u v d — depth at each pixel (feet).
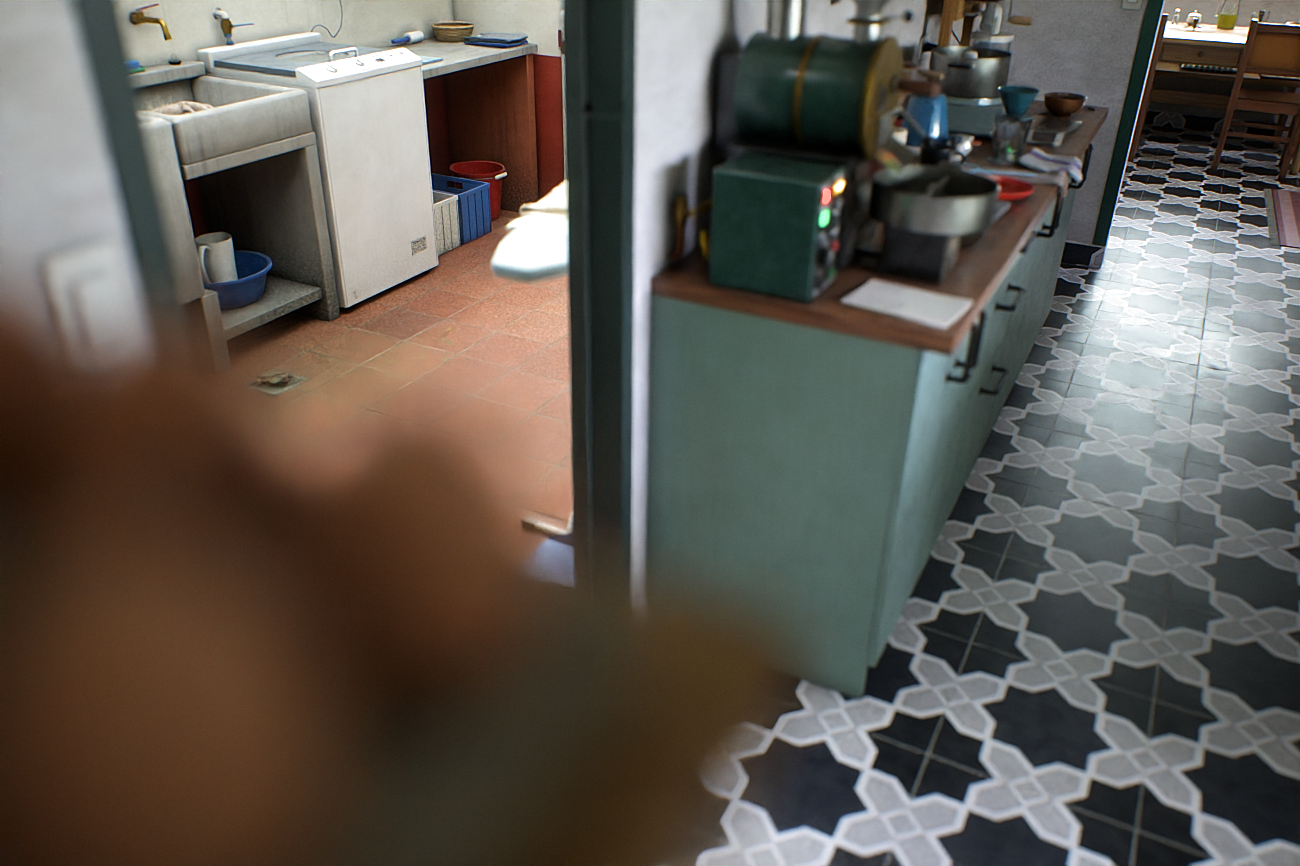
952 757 7.129
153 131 10.694
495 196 17.443
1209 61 21.164
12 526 0.655
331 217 13.251
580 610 0.606
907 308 6.455
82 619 0.360
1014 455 10.847
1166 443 11.133
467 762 0.495
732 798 0.642
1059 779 6.972
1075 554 9.285
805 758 7.098
